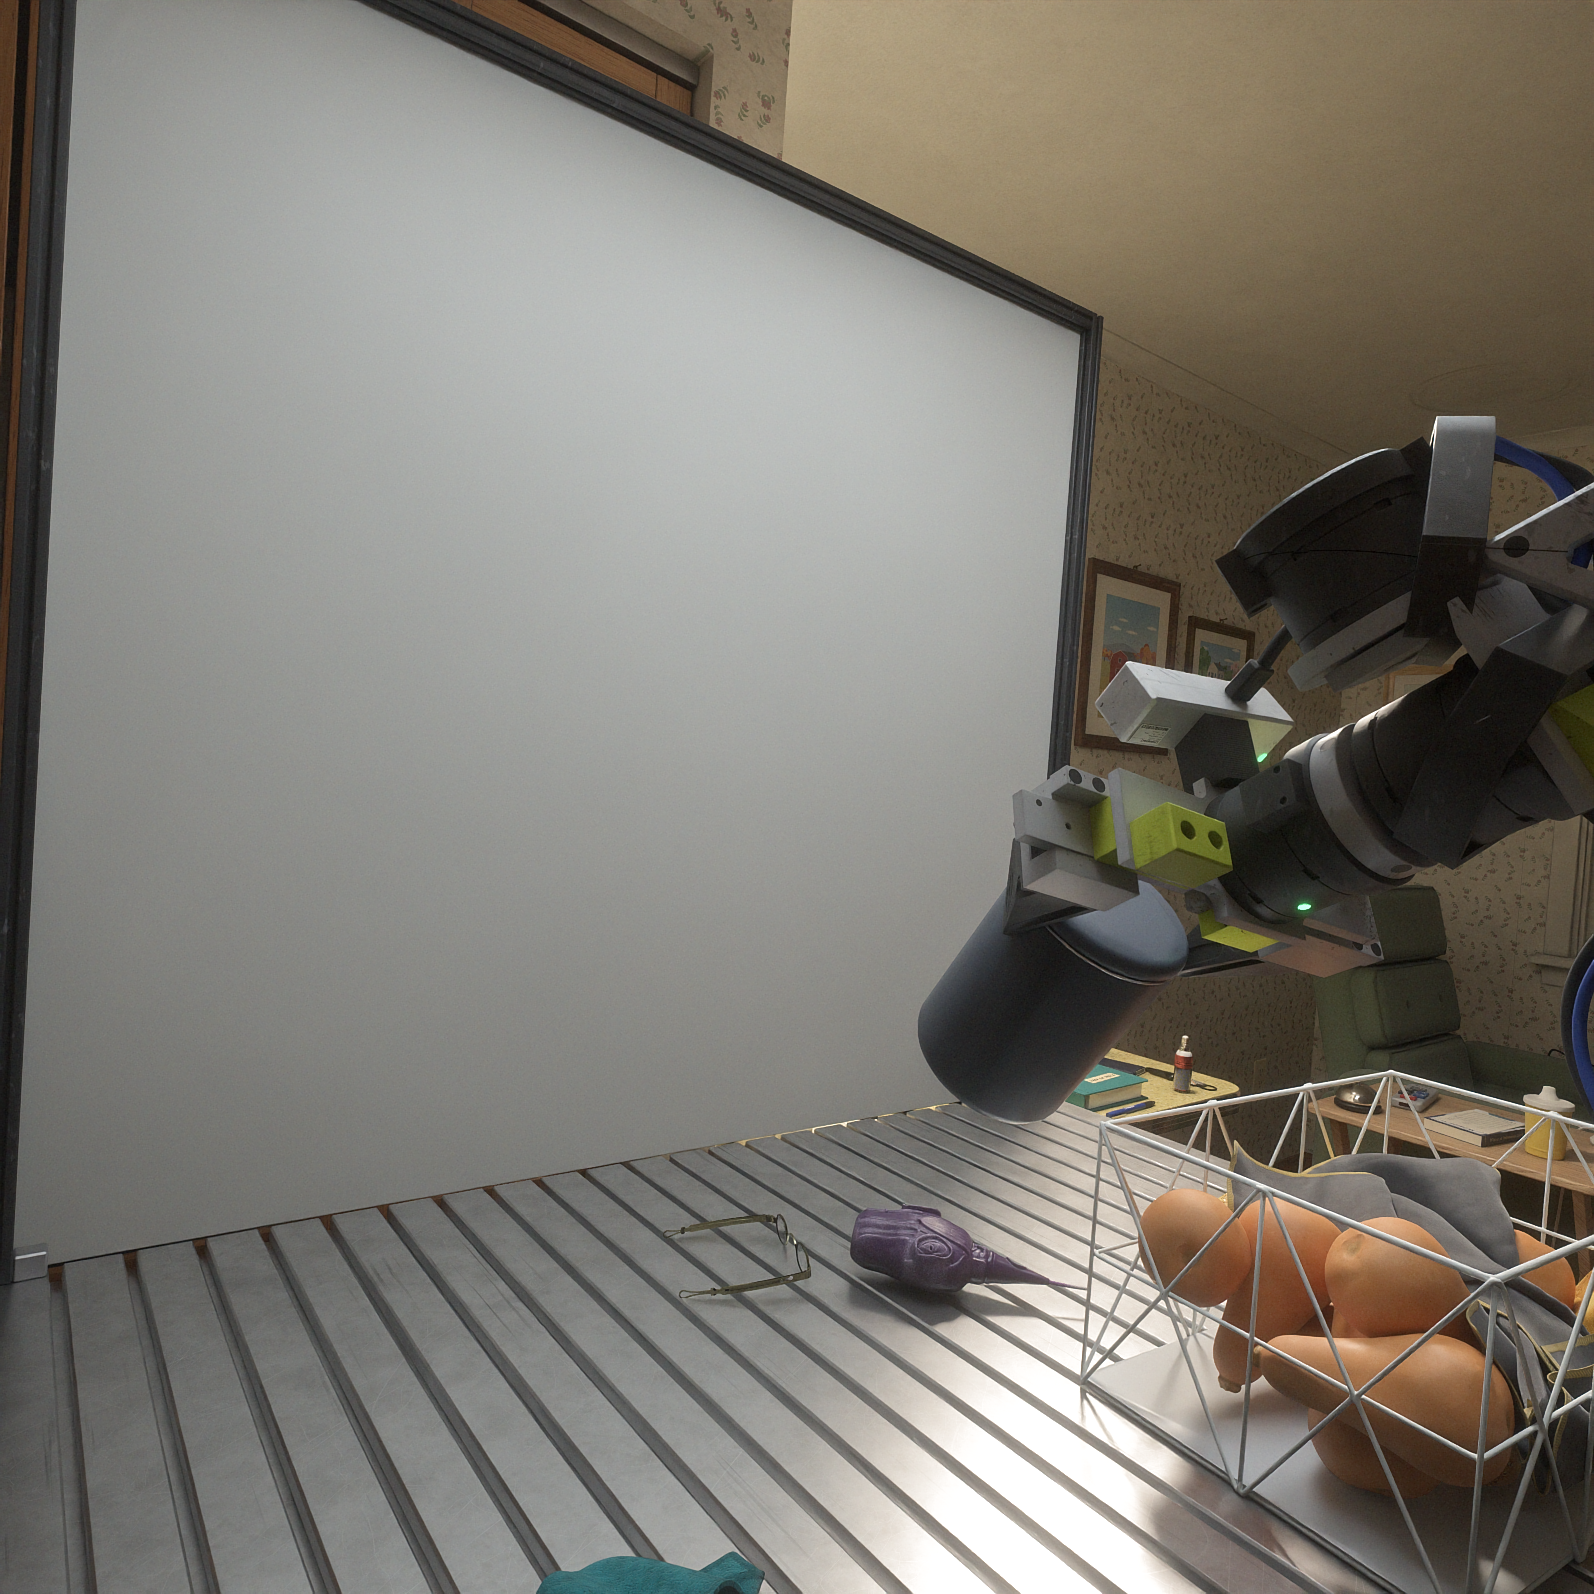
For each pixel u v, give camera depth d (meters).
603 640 0.984
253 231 0.796
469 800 0.919
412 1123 0.908
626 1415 0.646
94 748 0.758
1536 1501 0.602
